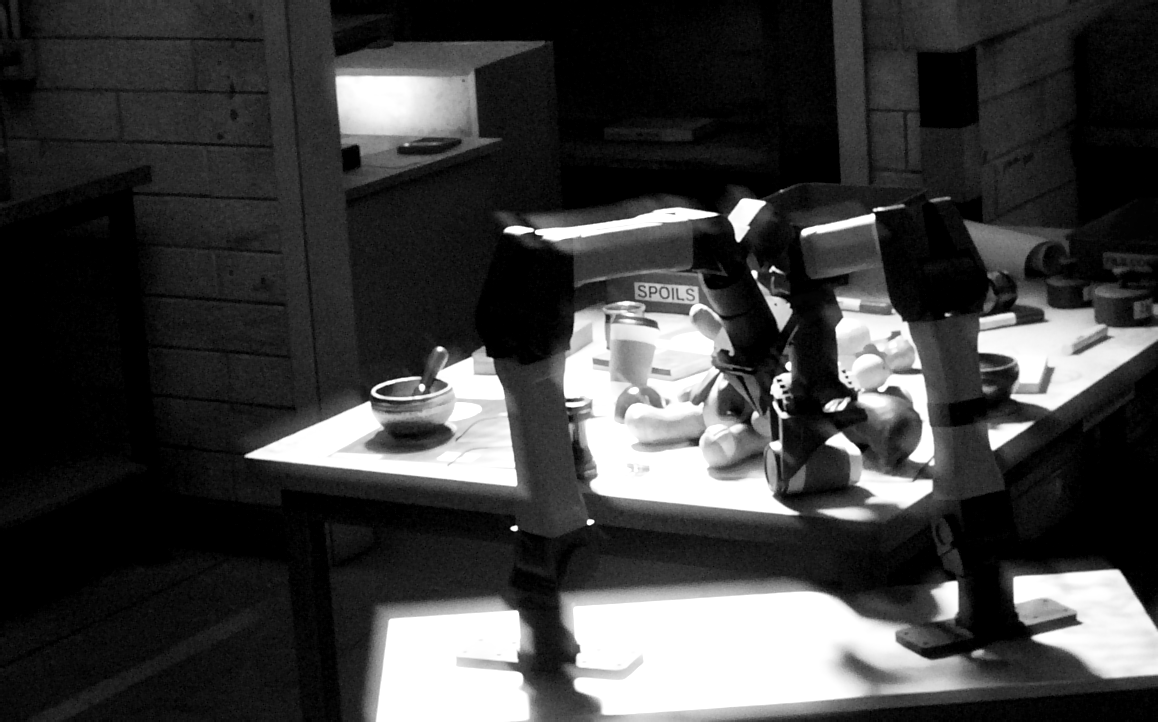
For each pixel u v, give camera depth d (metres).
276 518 6.245
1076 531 5.866
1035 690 3.040
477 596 5.934
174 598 6.038
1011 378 3.767
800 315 3.369
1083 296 4.325
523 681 3.147
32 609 6.020
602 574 6.023
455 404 3.842
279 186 6.021
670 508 3.501
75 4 6.201
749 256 3.302
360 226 6.377
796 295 3.418
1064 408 3.822
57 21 6.237
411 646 3.280
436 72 7.188
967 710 3.045
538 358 3.093
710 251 3.225
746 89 10.093
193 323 6.236
